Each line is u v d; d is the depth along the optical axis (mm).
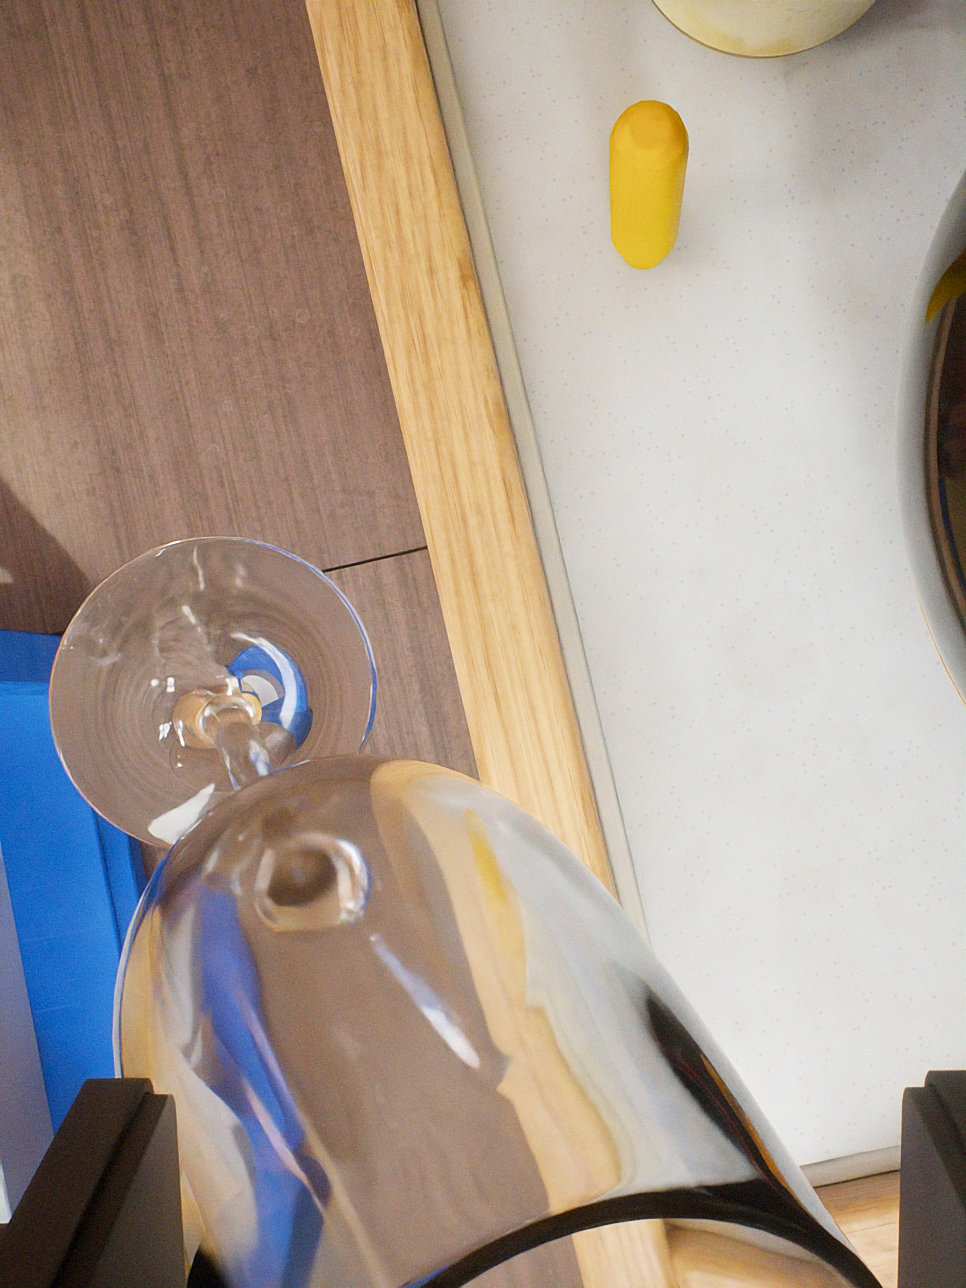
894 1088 410
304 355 1333
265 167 1337
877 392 413
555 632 400
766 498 414
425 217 400
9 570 1345
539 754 396
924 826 411
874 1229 390
